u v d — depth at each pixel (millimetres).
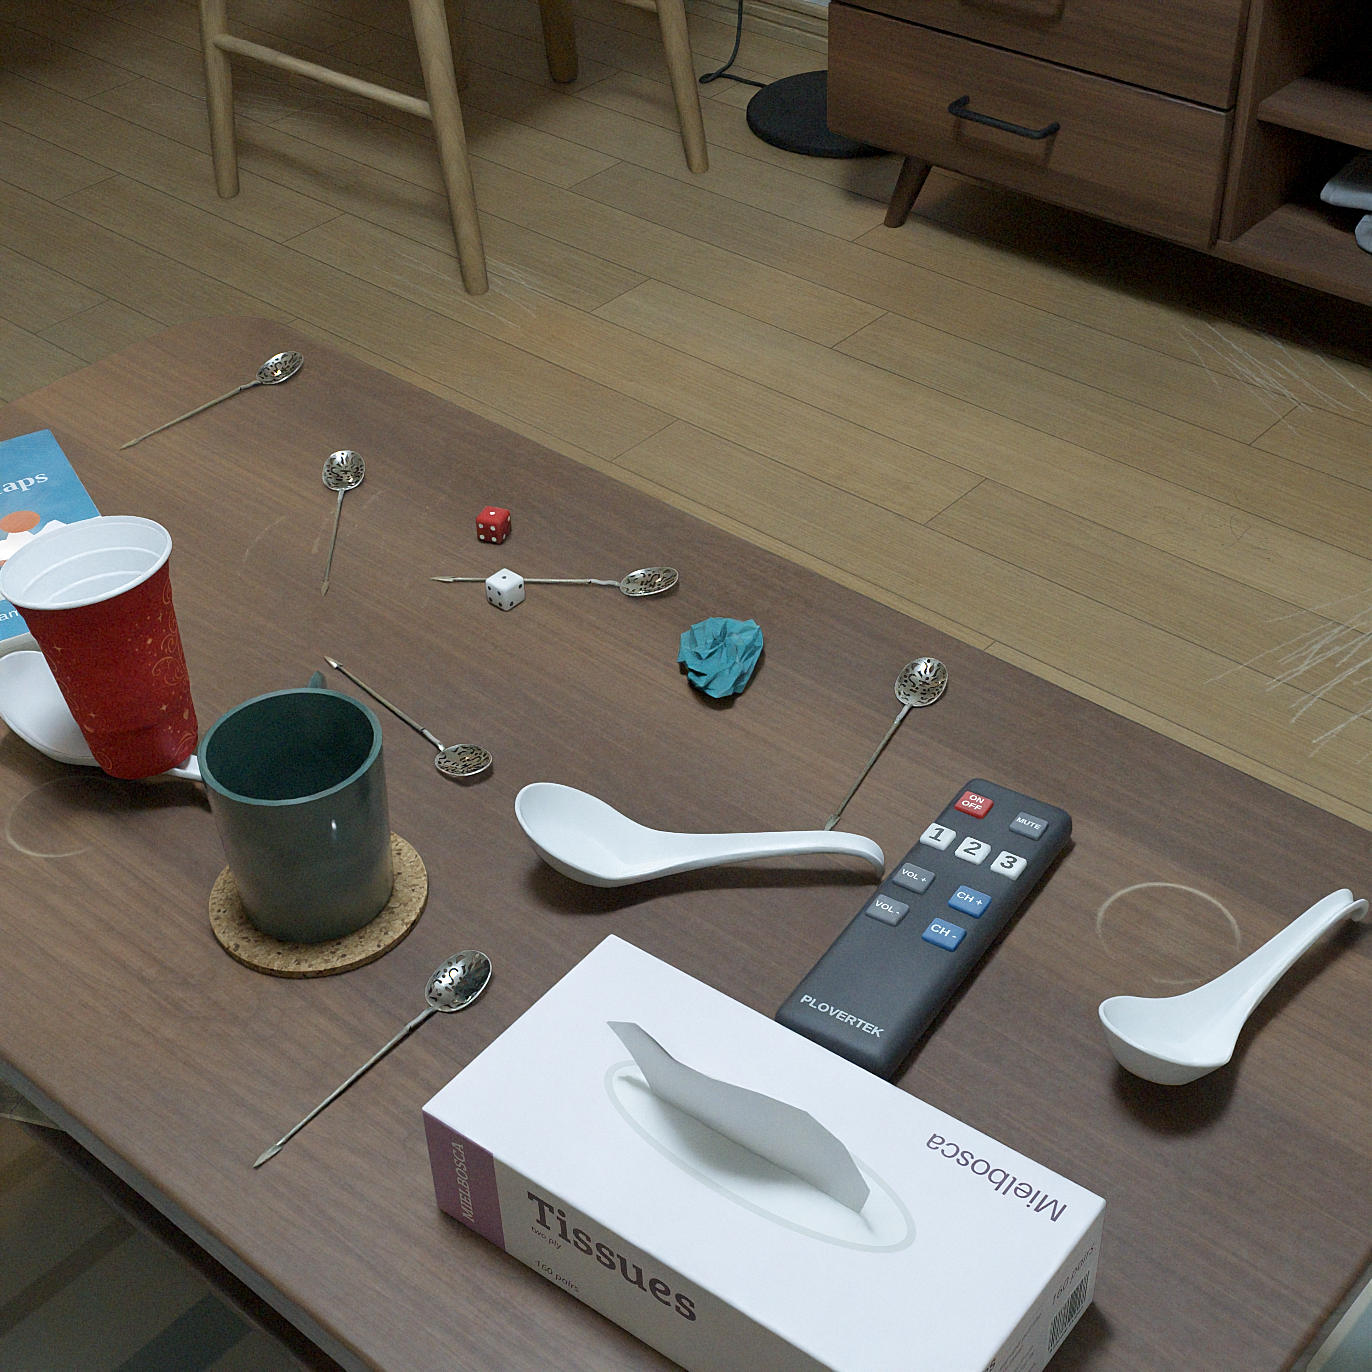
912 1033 886
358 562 1194
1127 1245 818
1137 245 2356
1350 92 2015
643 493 1241
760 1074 812
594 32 2892
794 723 1070
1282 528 1918
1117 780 1029
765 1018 834
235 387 1350
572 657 1119
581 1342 791
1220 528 1921
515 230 2433
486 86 2759
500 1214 808
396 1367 785
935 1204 762
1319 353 2159
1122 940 945
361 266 2374
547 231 2428
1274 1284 802
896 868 959
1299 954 907
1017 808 985
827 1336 720
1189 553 1892
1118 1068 887
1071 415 2081
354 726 951
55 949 961
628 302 2290
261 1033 917
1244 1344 782
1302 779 1650
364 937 952
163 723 1006
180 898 984
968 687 1089
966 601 1846
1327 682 1743
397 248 2406
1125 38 2021
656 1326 776
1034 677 1094
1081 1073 885
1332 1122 861
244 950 948
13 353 2242
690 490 1997
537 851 959
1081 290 2279
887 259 2349
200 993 937
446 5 2668
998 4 2099
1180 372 2139
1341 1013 907
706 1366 768
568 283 2328
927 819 1011
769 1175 774
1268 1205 830
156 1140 873
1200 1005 897
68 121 2709
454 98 2205
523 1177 780
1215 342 2183
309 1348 1078
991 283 2298
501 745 1064
